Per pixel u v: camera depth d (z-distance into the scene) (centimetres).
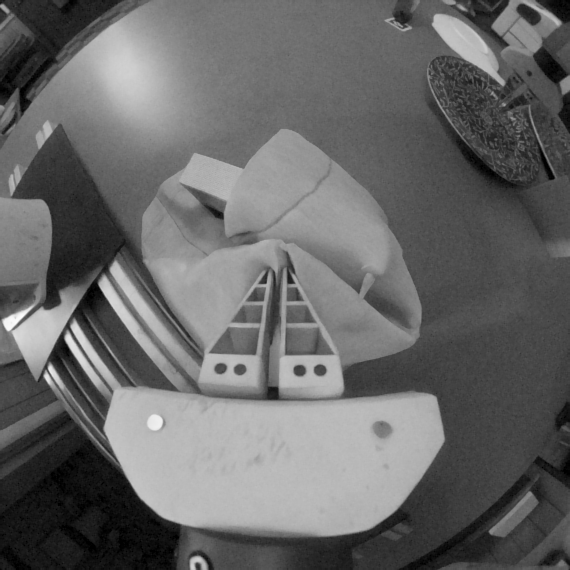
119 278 20.8
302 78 24.1
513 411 25.2
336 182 14.2
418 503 25.6
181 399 6.0
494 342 24.9
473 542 25.0
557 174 22.0
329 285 12.8
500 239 24.5
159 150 24.5
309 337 9.5
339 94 24.2
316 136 24.4
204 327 21.7
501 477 25.6
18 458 29.2
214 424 5.5
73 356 25.1
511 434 25.3
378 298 15.9
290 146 13.5
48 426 46.1
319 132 24.4
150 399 5.9
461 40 21.5
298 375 7.1
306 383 7.0
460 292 24.7
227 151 24.5
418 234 24.6
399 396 6.0
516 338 24.9
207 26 23.8
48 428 45.5
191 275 21.0
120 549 98.8
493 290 24.7
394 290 14.8
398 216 24.6
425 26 23.4
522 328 24.8
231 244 23.5
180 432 5.2
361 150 24.4
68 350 25.1
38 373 20.6
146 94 24.2
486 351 24.9
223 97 24.2
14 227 14.5
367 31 23.7
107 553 88.0
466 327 24.8
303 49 24.0
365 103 24.2
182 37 23.8
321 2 23.5
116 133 24.4
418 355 24.9
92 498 110.8
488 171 24.3
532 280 24.6
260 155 12.7
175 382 21.0
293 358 7.7
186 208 19.6
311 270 12.2
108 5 90.2
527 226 24.4
